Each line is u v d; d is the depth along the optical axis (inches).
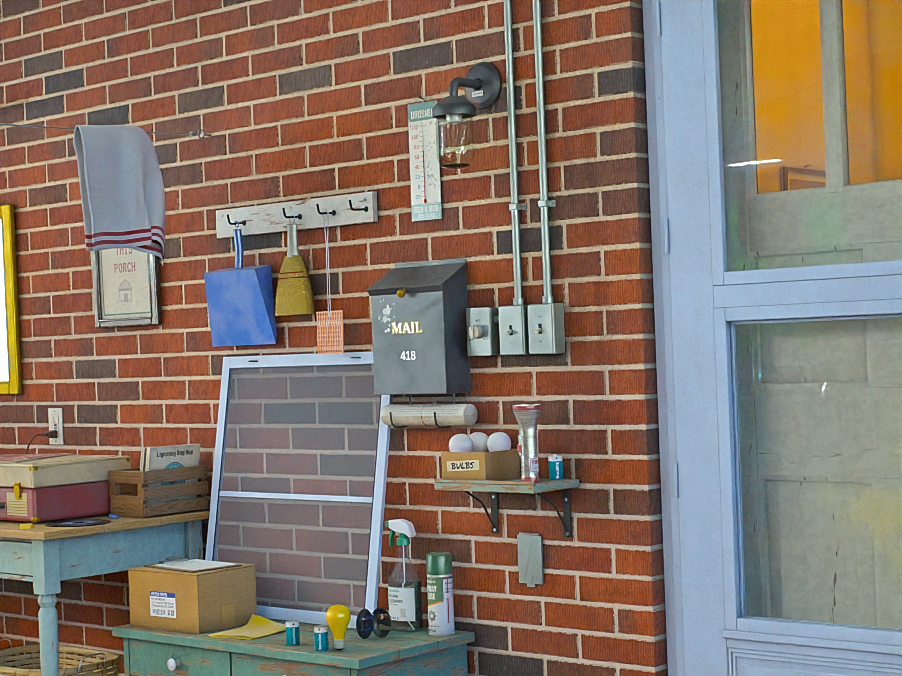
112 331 202.62
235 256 184.93
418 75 169.42
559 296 158.31
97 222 173.46
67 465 184.46
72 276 207.64
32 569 176.76
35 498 181.23
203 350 191.81
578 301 156.85
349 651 157.18
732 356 148.34
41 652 175.39
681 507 151.28
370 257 174.30
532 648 161.32
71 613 209.20
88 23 204.51
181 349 194.29
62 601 210.57
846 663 140.96
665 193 152.11
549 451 159.48
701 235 149.31
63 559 177.28
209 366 191.35
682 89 150.30
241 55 186.78
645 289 152.82
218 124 189.34
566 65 157.20
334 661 154.95
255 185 185.50
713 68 148.00
